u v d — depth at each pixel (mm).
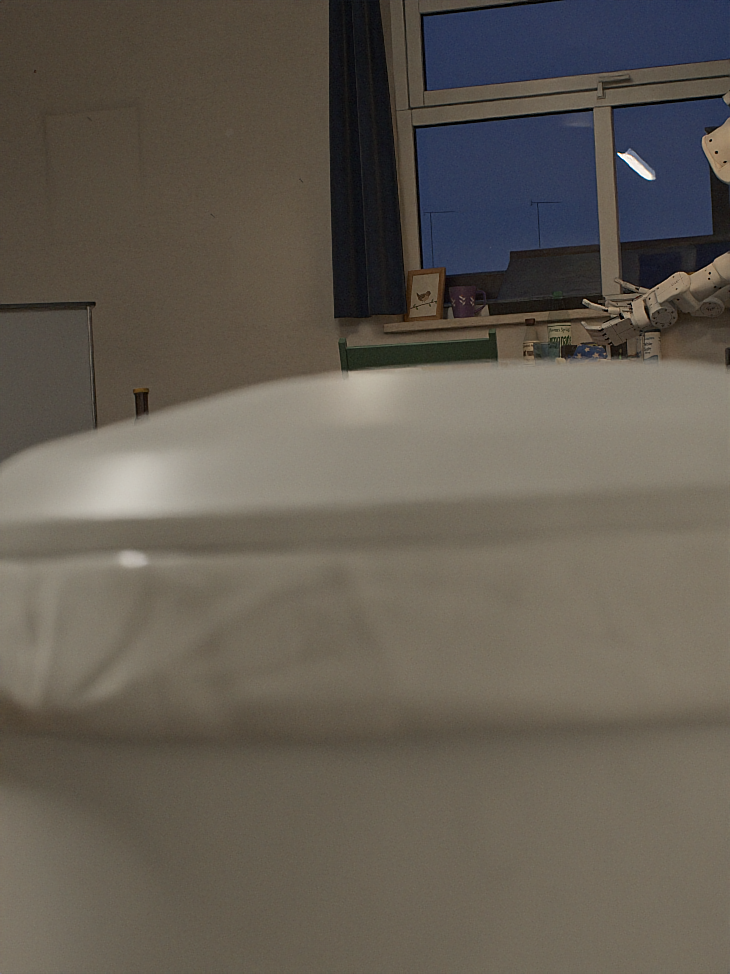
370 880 419
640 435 429
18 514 465
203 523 427
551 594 409
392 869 418
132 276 7161
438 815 417
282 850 425
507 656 408
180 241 7112
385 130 6869
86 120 7198
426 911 417
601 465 420
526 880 415
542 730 415
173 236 7118
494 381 474
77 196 7211
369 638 413
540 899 415
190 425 471
